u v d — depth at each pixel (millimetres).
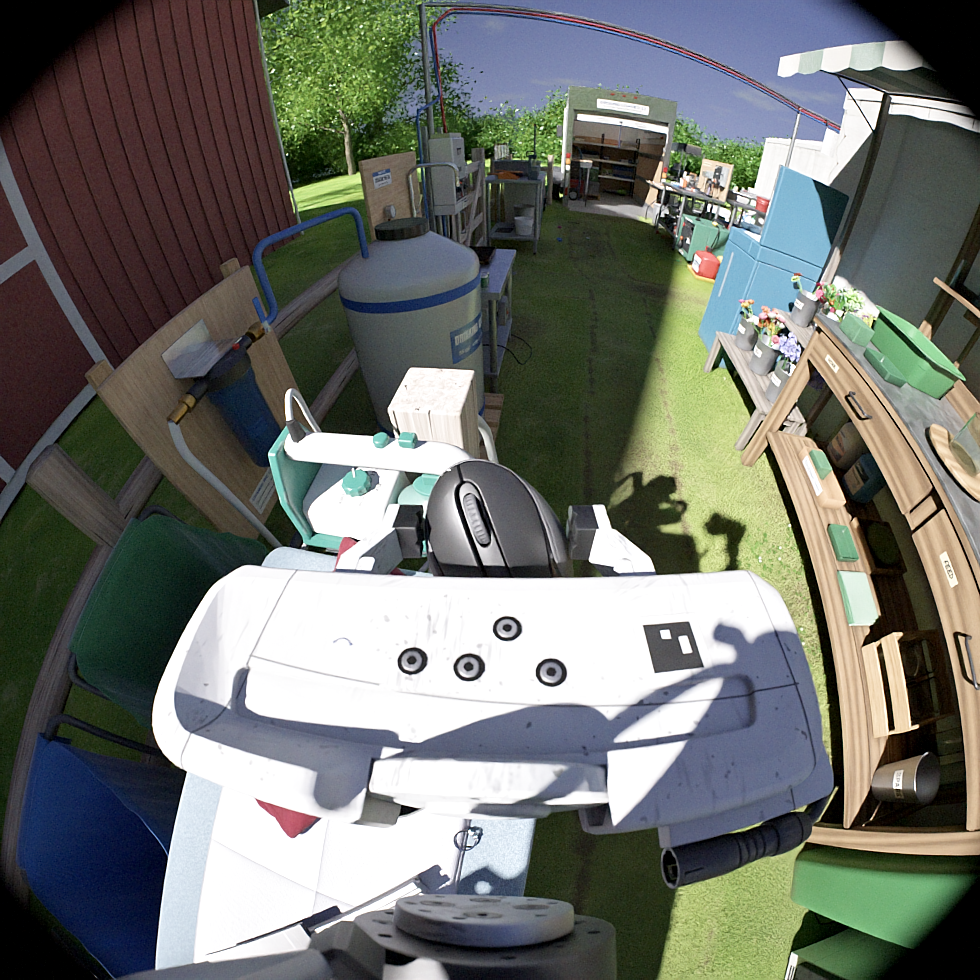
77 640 382
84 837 251
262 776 55
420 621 99
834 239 1300
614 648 90
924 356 631
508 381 2031
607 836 790
